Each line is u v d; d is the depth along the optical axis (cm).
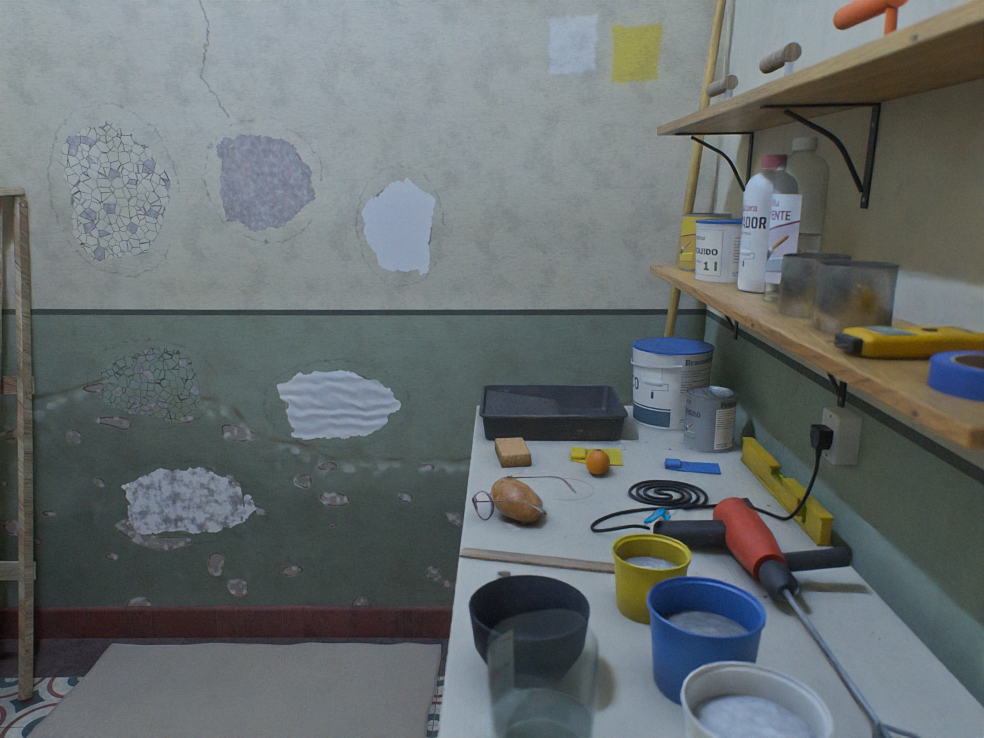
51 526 228.6
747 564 110.1
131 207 205.6
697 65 194.2
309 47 195.1
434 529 226.4
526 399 193.2
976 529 91.3
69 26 195.3
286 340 213.5
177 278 209.9
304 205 204.5
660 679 86.8
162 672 218.5
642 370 181.8
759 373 165.9
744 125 151.8
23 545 204.5
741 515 118.2
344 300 210.4
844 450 120.5
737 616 90.4
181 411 219.1
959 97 95.0
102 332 214.2
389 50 194.8
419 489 223.5
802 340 92.8
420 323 211.6
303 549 228.8
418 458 221.2
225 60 196.4
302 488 224.1
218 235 207.0
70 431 221.4
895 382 72.8
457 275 208.2
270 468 222.7
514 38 193.5
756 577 108.7
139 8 193.9
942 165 98.3
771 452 158.7
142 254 208.6
